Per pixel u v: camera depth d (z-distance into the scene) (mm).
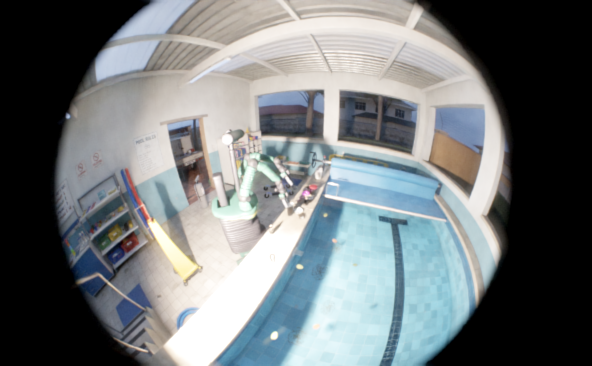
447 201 1287
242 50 1204
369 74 2279
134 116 1323
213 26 740
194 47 1117
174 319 769
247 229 1409
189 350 242
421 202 1583
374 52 1216
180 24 427
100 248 721
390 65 1430
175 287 1200
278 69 2791
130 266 1154
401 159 2905
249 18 742
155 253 1618
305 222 1337
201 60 1627
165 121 2012
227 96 3314
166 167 2321
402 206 1567
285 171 1299
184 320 816
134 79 937
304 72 3044
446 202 1306
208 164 3511
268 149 4776
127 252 1252
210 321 485
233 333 444
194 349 265
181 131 6429
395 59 1143
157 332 381
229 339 402
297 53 1898
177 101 2091
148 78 1218
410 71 1247
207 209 2921
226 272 1593
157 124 1866
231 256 1851
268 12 660
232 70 2612
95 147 674
